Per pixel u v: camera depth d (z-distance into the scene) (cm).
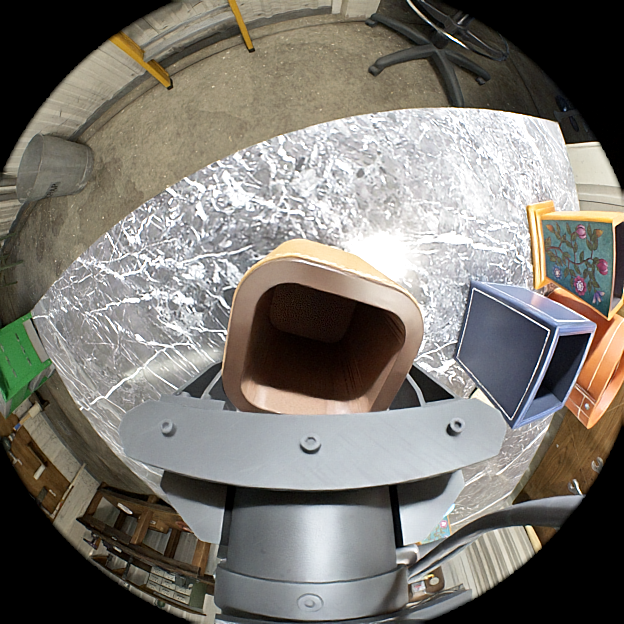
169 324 20.4
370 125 15.0
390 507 6.0
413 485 6.5
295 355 16.2
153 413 5.7
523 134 13.4
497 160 15.0
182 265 18.7
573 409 12.3
